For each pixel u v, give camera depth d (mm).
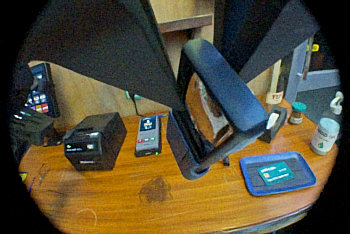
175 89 53
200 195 368
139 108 740
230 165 427
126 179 443
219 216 316
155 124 576
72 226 328
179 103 62
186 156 84
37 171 512
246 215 306
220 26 53
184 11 525
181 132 83
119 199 389
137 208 362
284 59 647
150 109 746
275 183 346
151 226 320
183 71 63
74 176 476
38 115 197
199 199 359
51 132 202
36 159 575
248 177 378
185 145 80
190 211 338
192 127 80
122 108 736
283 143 453
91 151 434
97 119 535
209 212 328
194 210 338
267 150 444
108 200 390
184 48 51
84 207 376
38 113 201
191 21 412
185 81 69
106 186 430
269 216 291
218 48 59
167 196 379
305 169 355
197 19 410
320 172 337
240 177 389
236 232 288
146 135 537
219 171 417
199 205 346
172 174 435
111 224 332
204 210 334
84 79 645
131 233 311
